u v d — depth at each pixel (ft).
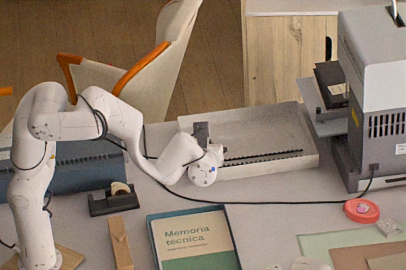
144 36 19.551
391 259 10.465
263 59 14.951
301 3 14.664
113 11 20.290
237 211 11.167
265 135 12.120
